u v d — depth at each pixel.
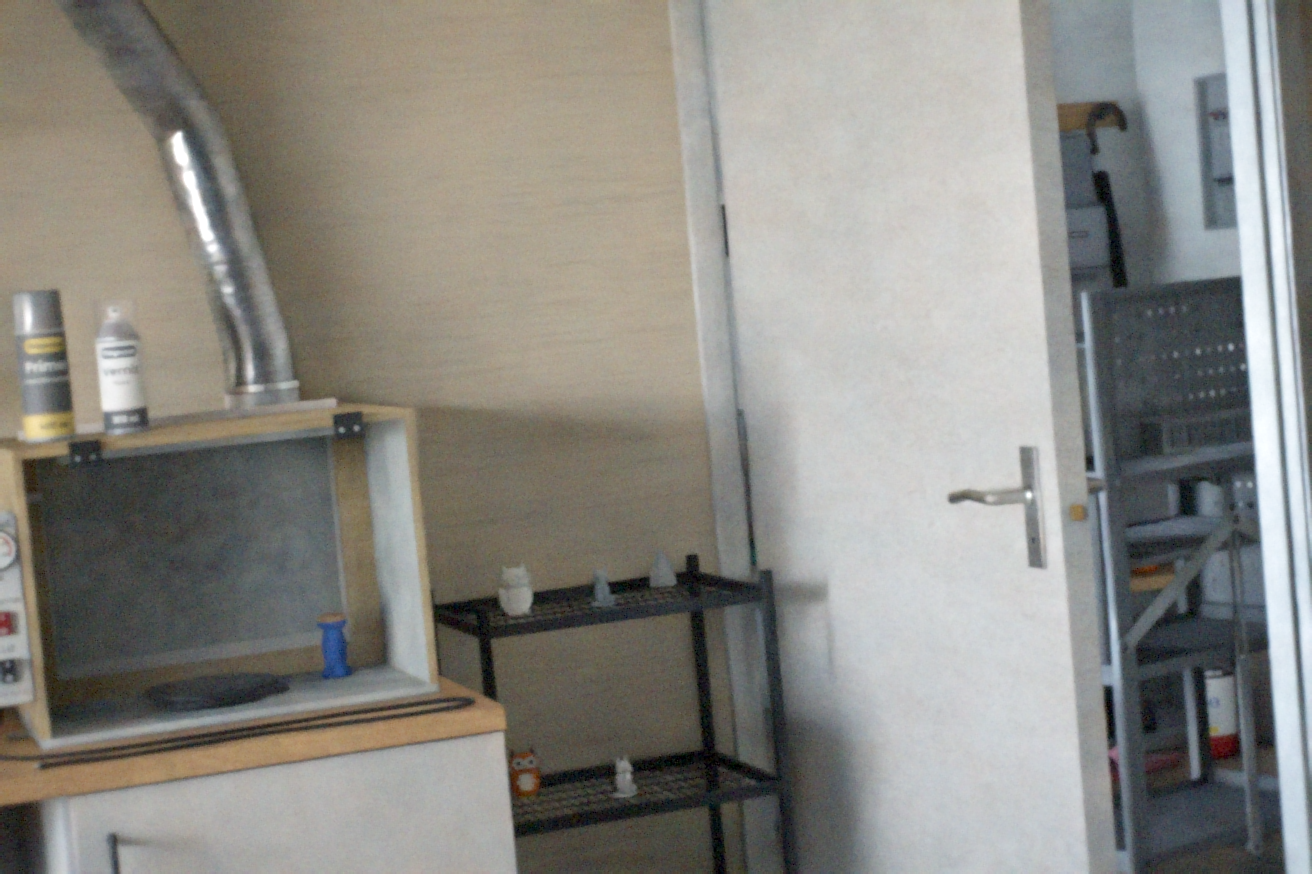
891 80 3.377
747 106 3.854
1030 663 3.182
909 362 3.418
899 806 3.603
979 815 3.365
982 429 3.237
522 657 3.901
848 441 3.634
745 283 3.938
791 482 3.849
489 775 3.274
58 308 3.387
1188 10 6.477
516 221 3.876
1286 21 4.306
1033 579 3.151
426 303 3.833
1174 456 5.333
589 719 3.940
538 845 3.919
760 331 3.901
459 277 3.849
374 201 3.802
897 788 3.603
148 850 3.130
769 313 3.860
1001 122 3.102
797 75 3.665
